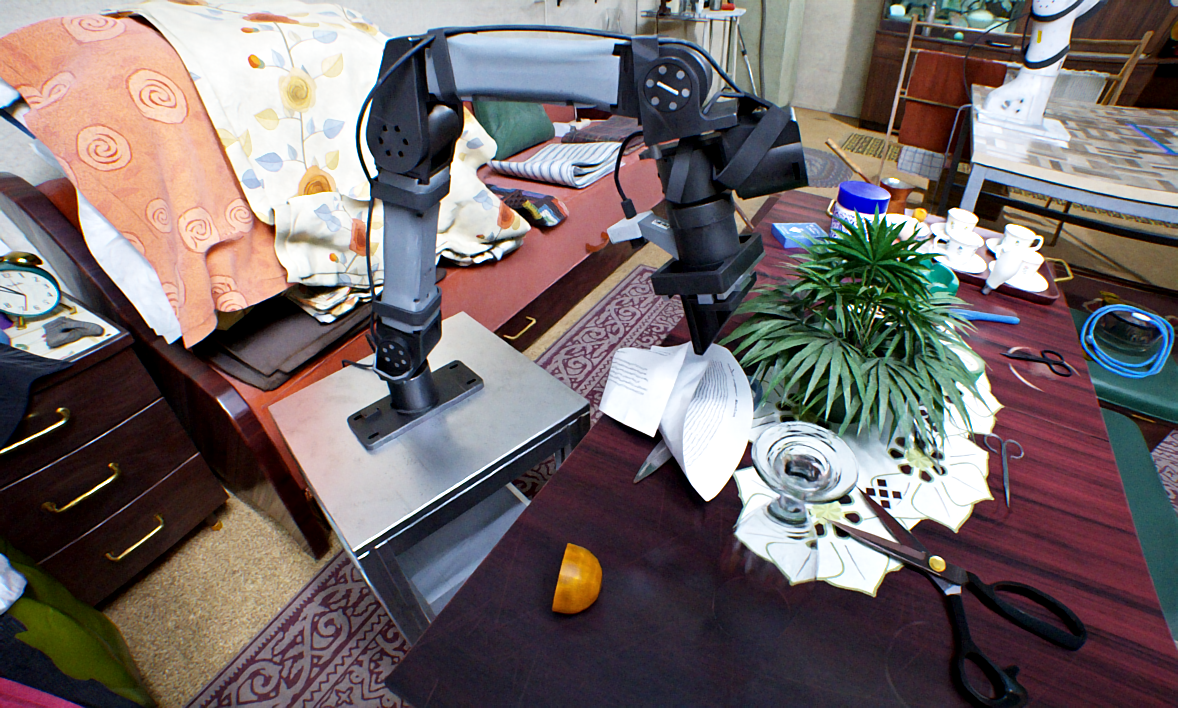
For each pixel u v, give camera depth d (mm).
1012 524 497
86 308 903
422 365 713
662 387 567
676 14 2548
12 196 832
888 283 542
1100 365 1004
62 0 909
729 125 397
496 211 1195
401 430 695
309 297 962
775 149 409
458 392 748
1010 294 855
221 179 725
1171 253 2519
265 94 715
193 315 722
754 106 447
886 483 545
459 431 704
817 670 398
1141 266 2381
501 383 779
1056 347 742
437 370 785
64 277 977
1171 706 359
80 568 871
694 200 451
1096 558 460
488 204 1162
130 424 889
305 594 1059
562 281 1770
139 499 938
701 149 431
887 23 3716
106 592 921
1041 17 1329
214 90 661
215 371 877
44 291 843
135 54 622
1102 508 507
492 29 386
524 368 805
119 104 614
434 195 518
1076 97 2256
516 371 800
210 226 715
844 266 539
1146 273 2319
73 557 857
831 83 4459
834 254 542
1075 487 531
